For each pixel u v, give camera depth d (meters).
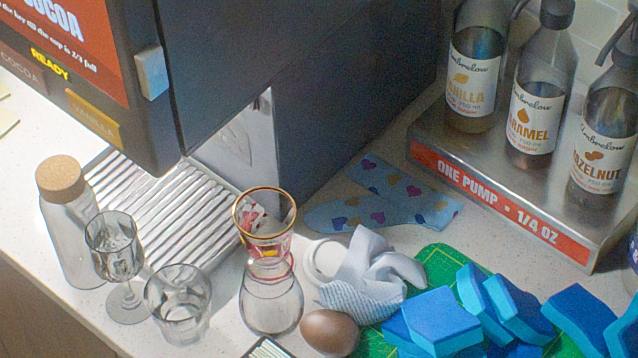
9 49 1.355
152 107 1.228
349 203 1.650
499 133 1.631
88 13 1.153
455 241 1.610
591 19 1.545
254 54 1.330
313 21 1.393
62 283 1.587
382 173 1.680
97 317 1.554
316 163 1.599
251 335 1.532
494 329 1.450
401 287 1.503
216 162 1.640
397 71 1.646
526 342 1.467
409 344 1.458
